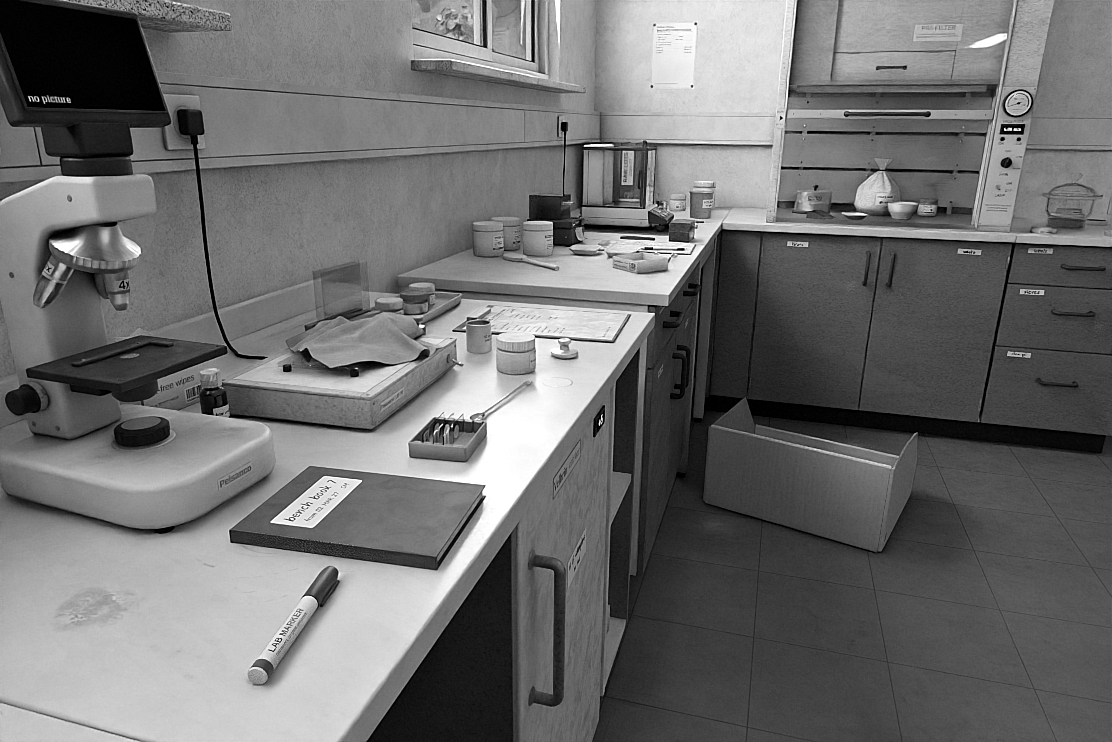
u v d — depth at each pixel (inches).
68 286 31.17
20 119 25.37
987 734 66.62
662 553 94.46
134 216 29.38
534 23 125.26
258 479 32.68
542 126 118.63
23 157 38.55
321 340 45.26
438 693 39.92
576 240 101.13
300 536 28.08
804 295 128.65
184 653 22.65
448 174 91.42
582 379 47.60
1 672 21.79
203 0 51.44
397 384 41.11
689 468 118.14
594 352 53.34
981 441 129.53
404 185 81.11
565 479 44.70
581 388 45.96
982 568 91.91
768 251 128.20
